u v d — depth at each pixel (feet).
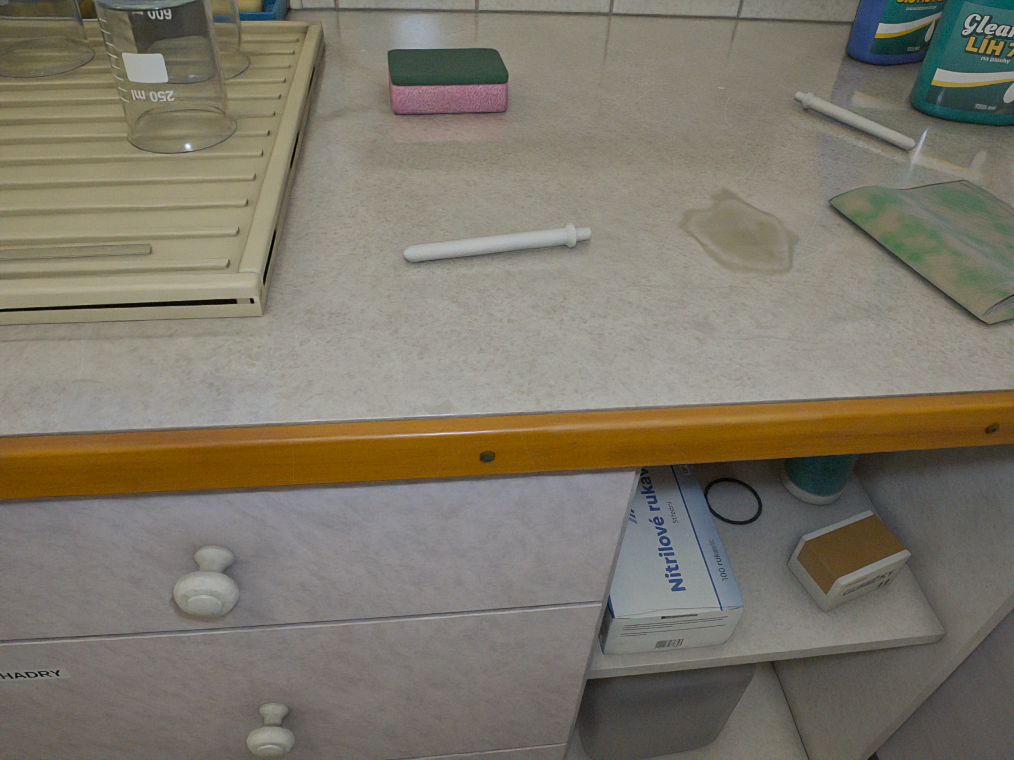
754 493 2.676
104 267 1.298
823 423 1.210
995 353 1.341
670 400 1.201
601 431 1.158
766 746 3.229
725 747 3.219
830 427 1.219
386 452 1.134
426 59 1.996
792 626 2.293
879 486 2.636
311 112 1.955
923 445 1.283
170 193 1.523
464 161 1.786
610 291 1.417
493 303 1.369
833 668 2.978
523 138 1.900
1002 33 1.985
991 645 2.621
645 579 2.147
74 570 1.358
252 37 2.211
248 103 1.875
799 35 2.705
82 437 1.076
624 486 1.376
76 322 1.267
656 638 2.146
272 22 2.273
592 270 1.467
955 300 1.439
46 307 1.237
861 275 1.509
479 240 1.457
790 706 3.355
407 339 1.279
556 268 1.465
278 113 1.835
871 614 2.337
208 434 1.094
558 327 1.326
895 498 2.545
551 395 1.195
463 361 1.244
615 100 2.124
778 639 2.258
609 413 1.173
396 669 1.748
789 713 3.345
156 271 1.313
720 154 1.896
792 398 1.220
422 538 1.411
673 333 1.331
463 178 1.722
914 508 2.443
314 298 1.352
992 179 1.892
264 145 1.700
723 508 2.628
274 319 1.301
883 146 2.000
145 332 1.257
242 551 1.375
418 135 1.881
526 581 1.554
